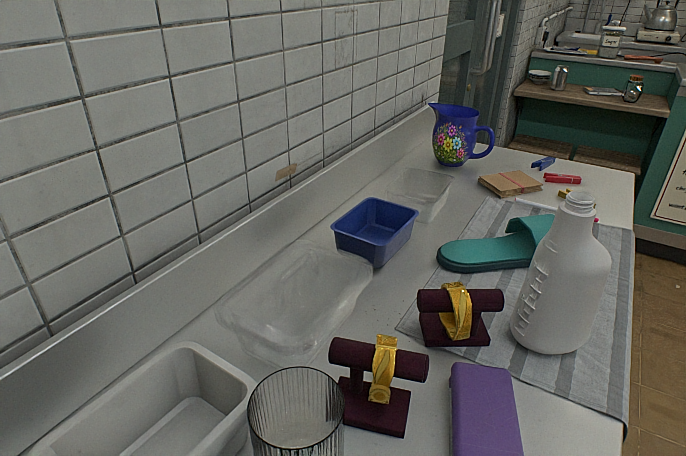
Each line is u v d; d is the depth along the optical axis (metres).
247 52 0.560
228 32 0.524
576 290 0.458
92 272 0.454
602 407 0.451
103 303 0.475
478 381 0.441
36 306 0.411
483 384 0.437
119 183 0.454
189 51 0.484
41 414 0.410
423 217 0.798
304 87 0.686
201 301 0.566
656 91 2.120
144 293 0.481
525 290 0.501
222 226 0.610
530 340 0.503
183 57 0.479
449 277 0.643
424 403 0.458
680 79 1.822
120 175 0.452
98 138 0.421
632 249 0.713
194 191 0.547
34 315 0.412
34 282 0.404
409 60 1.005
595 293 0.465
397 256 0.690
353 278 0.641
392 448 0.414
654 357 1.633
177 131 0.500
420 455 0.408
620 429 0.432
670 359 1.624
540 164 1.008
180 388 0.442
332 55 0.729
